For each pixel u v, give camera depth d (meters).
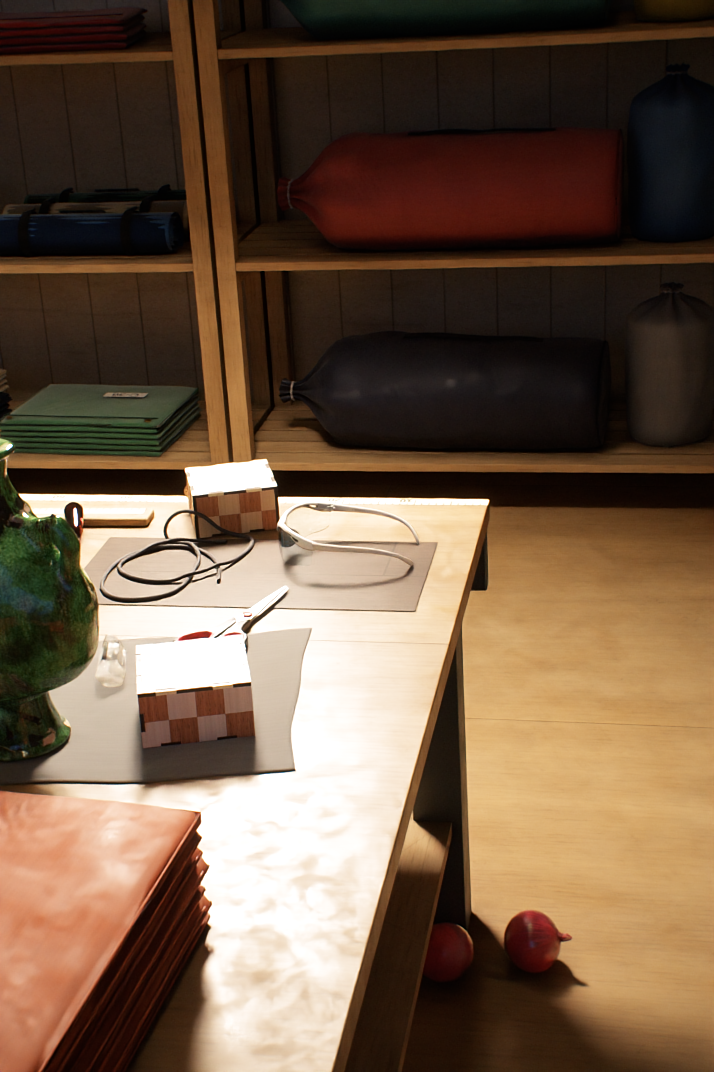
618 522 3.807
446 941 2.228
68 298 4.380
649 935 2.341
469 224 3.632
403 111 4.041
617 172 3.557
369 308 4.242
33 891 1.225
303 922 1.352
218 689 1.625
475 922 2.390
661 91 3.583
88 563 2.100
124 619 1.935
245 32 3.935
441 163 3.625
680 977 2.251
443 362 3.815
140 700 1.618
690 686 3.032
